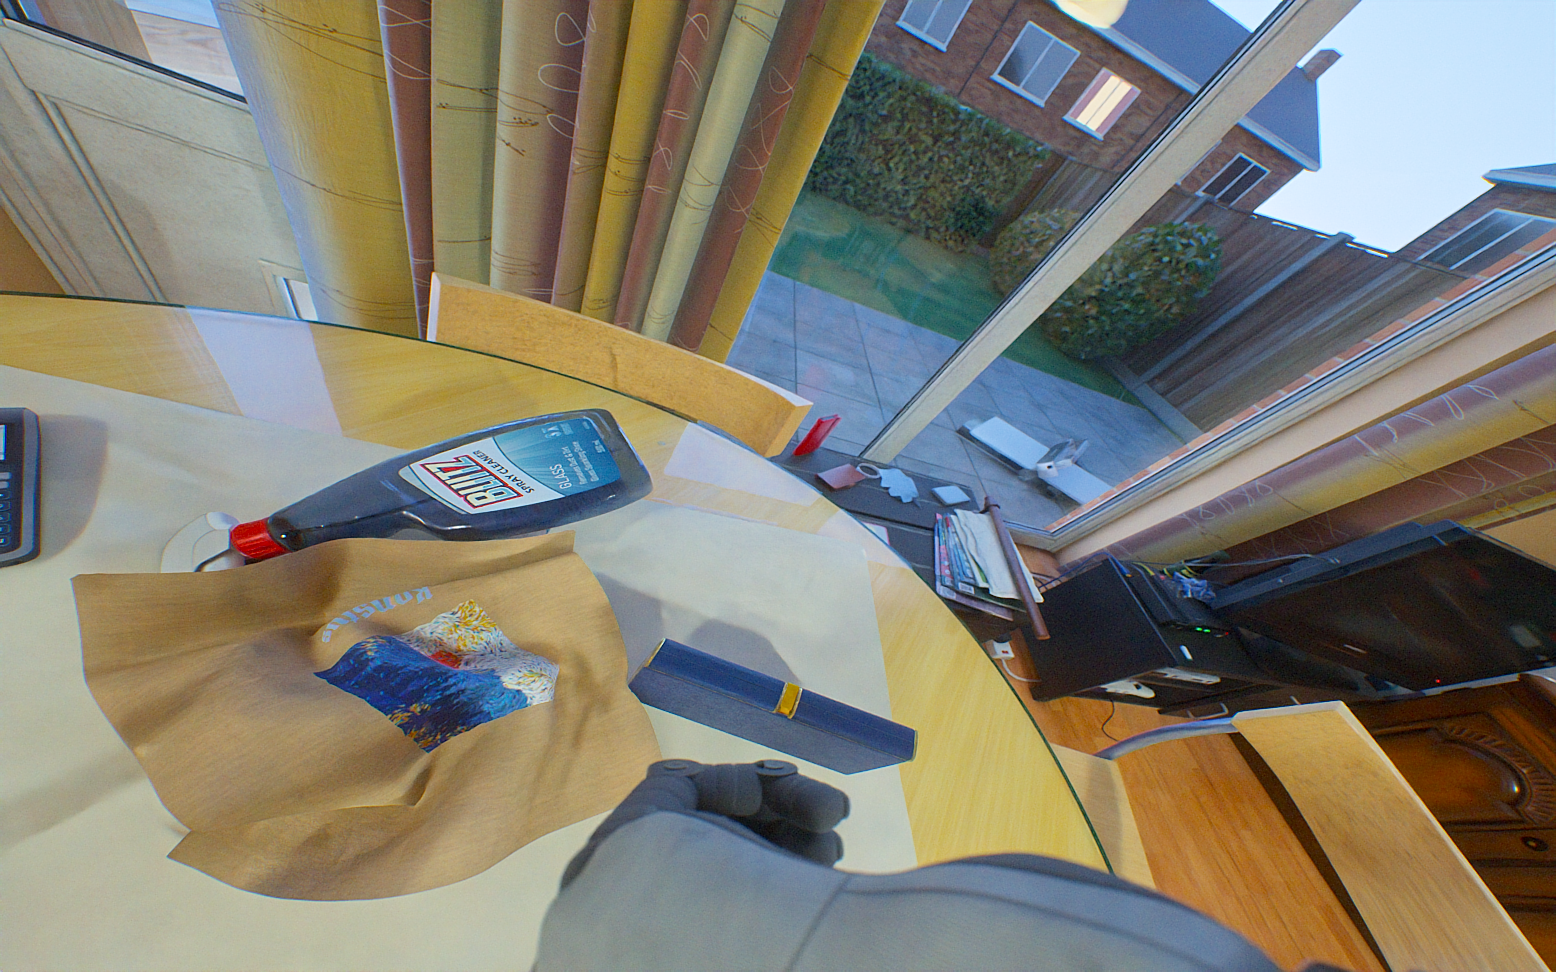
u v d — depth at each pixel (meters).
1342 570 1.050
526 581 0.328
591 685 0.339
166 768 0.211
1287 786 0.646
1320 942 1.210
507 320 0.661
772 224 0.771
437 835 0.235
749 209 0.723
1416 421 1.223
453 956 0.237
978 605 1.196
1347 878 0.580
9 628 0.264
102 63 0.834
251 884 0.219
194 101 0.874
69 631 0.272
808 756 0.351
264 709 0.230
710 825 0.092
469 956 0.239
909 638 0.503
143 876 0.221
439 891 0.251
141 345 0.429
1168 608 1.209
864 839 0.342
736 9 0.573
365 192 0.800
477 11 0.602
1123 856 0.720
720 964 0.069
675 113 0.624
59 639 0.268
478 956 0.240
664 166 0.673
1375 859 0.572
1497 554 0.928
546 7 0.579
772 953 0.068
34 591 0.278
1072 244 1.071
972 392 3.244
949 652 0.509
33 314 0.413
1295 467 1.407
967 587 1.213
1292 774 0.644
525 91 0.635
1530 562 0.930
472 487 0.338
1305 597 1.107
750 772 0.141
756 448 0.743
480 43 0.630
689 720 0.357
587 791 0.301
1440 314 1.233
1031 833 0.397
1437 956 0.505
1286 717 0.638
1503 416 1.130
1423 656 1.205
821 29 0.619
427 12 0.604
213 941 0.216
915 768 0.402
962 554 1.294
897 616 0.520
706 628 0.418
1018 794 0.418
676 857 0.084
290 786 0.219
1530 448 1.204
